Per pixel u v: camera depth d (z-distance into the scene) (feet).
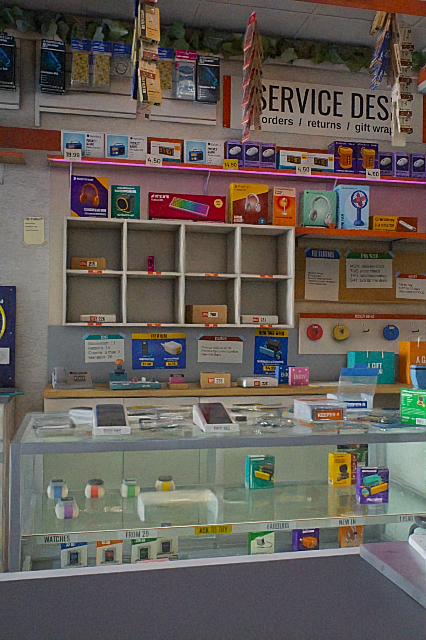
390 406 12.511
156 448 5.099
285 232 11.550
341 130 12.324
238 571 2.725
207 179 11.784
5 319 10.482
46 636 2.143
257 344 11.946
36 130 11.139
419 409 5.820
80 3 10.848
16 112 11.074
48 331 11.148
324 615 2.320
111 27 11.083
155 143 11.070
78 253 11.256
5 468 9.727
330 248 12.294
